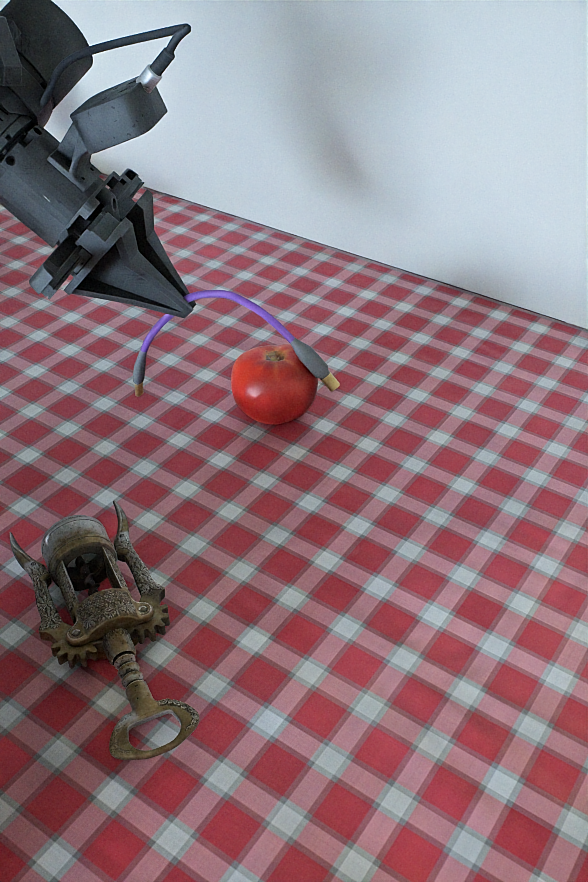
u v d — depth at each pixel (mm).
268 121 858
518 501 597
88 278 603
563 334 768
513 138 725
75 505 587
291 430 655
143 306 611
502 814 422
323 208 874
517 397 693
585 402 689
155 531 569
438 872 400
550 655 497
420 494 601
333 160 838
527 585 538
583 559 556
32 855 403
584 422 669
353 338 757
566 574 546
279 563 549
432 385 704
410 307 800
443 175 779
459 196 781
